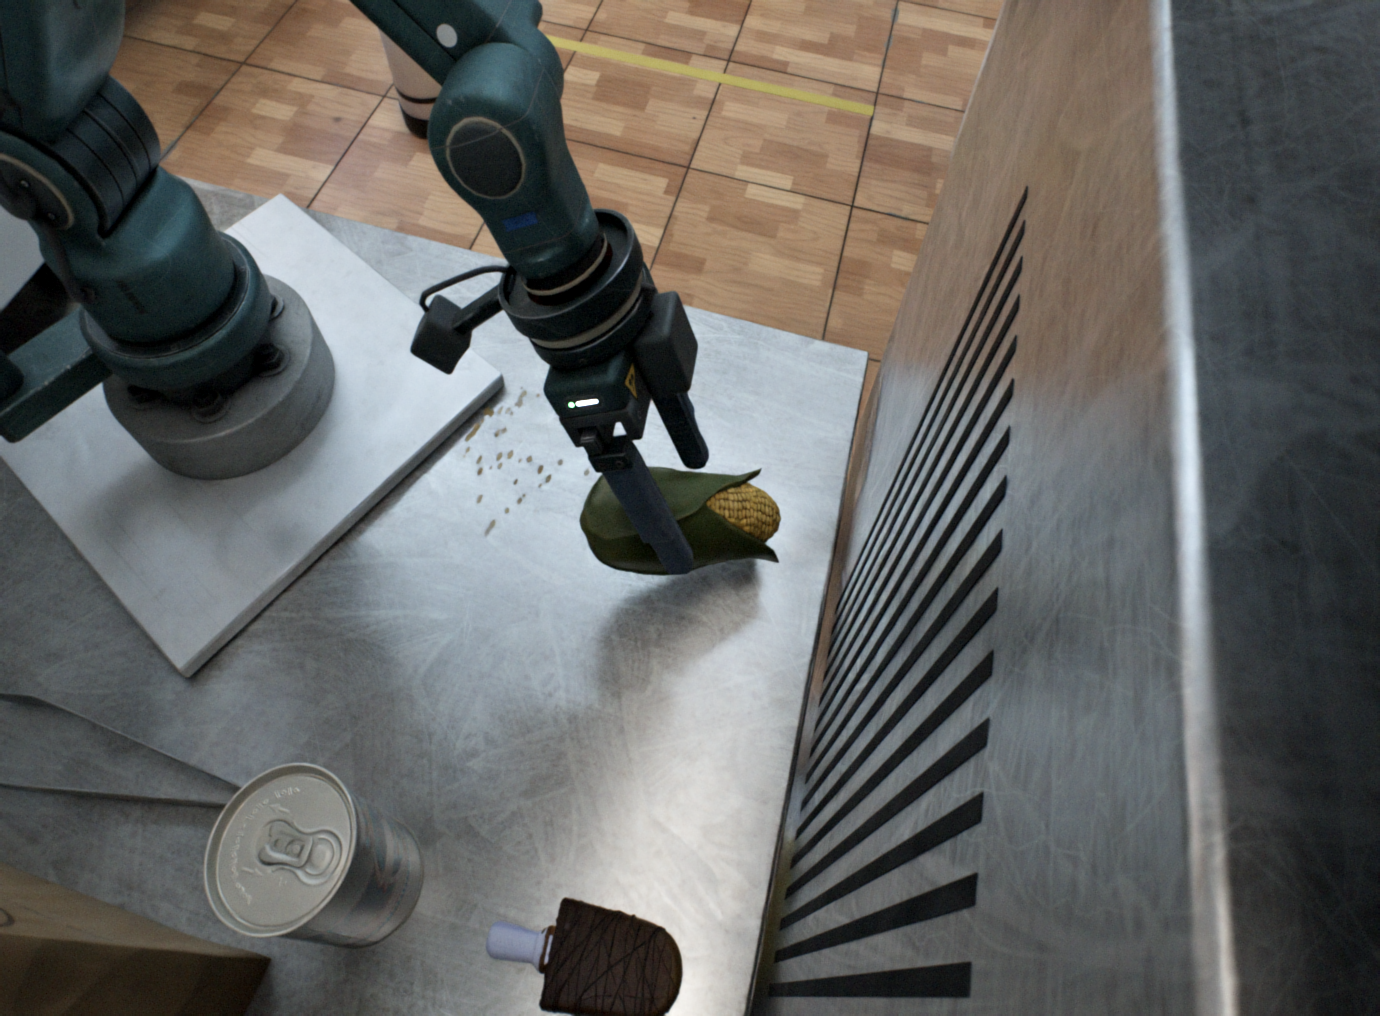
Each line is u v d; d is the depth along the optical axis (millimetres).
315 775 381
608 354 362
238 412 546
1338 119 165
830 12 2453
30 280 676
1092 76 223
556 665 530
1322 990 91
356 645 533
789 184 2083
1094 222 192
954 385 320
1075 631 148
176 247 474
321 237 689
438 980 443
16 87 361
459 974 445
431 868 470
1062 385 188
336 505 566
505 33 312
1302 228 150
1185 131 162
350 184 2041
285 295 597
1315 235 149
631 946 431
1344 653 110
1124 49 200
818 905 354
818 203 2052
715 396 637
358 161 2082
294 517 561
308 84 2226
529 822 483
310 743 502
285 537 553
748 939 457
